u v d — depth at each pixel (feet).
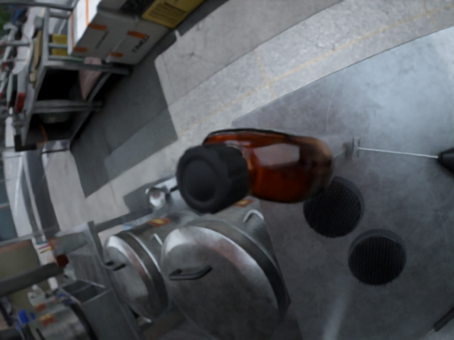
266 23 3.617
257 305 1.285
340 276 0.905
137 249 2.117
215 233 1.416
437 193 0.649
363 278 0.794
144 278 2.005
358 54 2.929
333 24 3.025
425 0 2.089
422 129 0.656
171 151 5.363
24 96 4.967
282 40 3.531
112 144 6.896
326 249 0.929
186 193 0.343
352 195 0.772
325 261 0.938
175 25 4.652
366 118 0.769
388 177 0.753
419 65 0.617
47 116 6.744
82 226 2.959
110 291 2.776
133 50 4.978
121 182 6.903
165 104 5.251
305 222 0.967
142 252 2.117
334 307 0.935
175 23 4.600
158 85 5.300
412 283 0.722
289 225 1.012
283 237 1.037
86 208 9.173
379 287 0.808
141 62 5.561
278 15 3.470
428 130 0.643
